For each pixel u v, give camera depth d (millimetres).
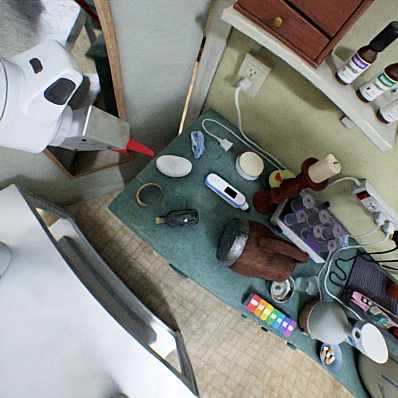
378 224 447
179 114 773
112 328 525
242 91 533
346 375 481
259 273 417
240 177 589
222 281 490
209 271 490
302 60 255
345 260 591
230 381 1066
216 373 1065
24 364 454
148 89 574
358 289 575
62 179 842
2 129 148
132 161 996
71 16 300
